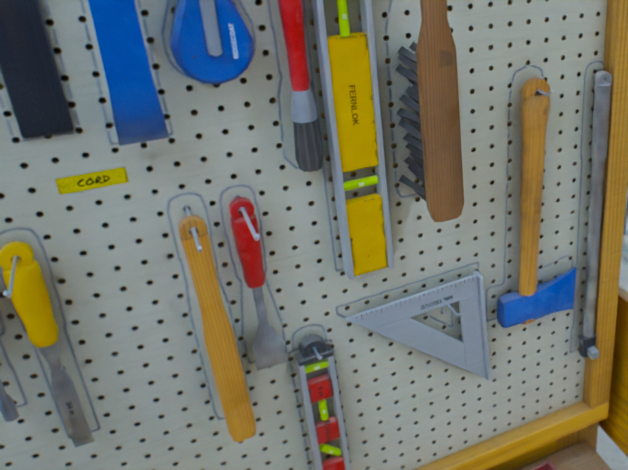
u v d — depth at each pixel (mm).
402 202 870
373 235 838
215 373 773
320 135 782
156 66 704
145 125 639
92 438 753
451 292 940
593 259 1044
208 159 729
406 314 915
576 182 1003
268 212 786
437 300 933
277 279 823
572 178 996
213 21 642
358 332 912
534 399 1139
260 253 766
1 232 654
